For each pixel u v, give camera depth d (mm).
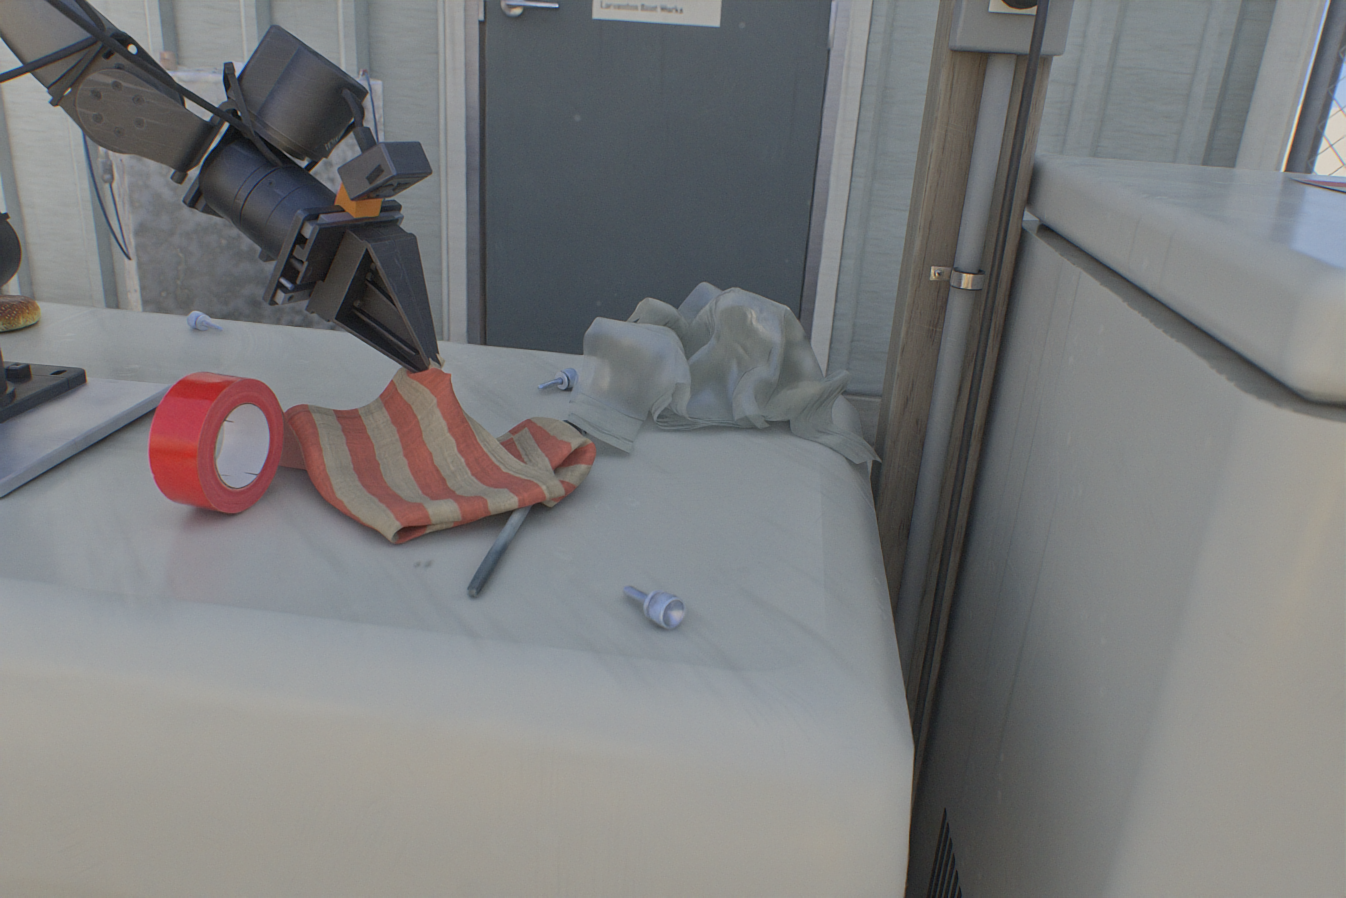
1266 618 447
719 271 2531
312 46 2489
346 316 693
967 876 849
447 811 488
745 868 476
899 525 983
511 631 519
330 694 490
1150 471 541
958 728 943
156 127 652
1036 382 795
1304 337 402
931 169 866
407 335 690
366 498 619
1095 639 599
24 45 623
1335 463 417
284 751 490
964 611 971
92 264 2738
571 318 2623
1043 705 687
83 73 638
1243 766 471
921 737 1063
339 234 657
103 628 509
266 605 527
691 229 2504
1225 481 454
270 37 660
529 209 2538
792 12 2305
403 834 494
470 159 2509
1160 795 499
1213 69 2235
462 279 2615
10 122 2655
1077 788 602
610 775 472
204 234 1838
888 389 973
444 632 514
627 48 2376
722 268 2528
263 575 557
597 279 2578
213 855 513
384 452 682
